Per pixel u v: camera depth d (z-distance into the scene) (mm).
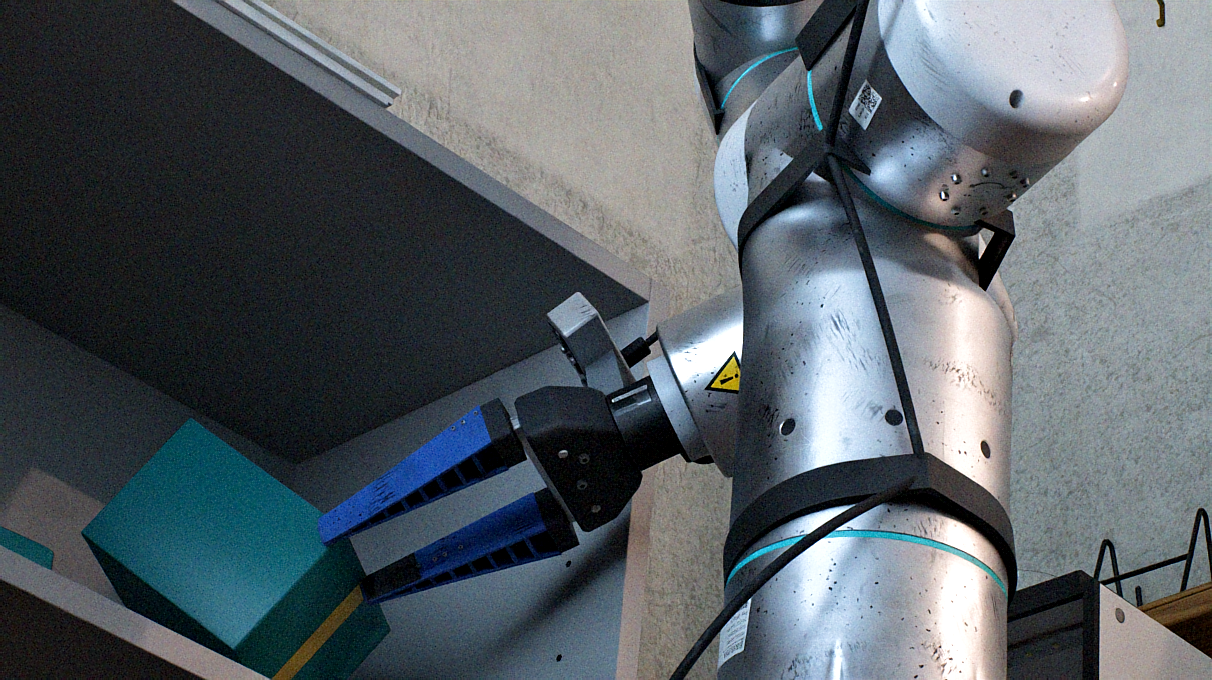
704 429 1751
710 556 2510
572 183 2541
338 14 2402
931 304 1365
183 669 1581
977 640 1295
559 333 1808
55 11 1744
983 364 1368
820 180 1434
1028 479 2816
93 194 1898
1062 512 2766
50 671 1598
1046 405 2842
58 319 2025
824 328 1362
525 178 2500
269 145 1839
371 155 1839
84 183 1888
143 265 1961
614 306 1955
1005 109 1356
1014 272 2954
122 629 1559
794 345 1366
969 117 1365
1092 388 2808
